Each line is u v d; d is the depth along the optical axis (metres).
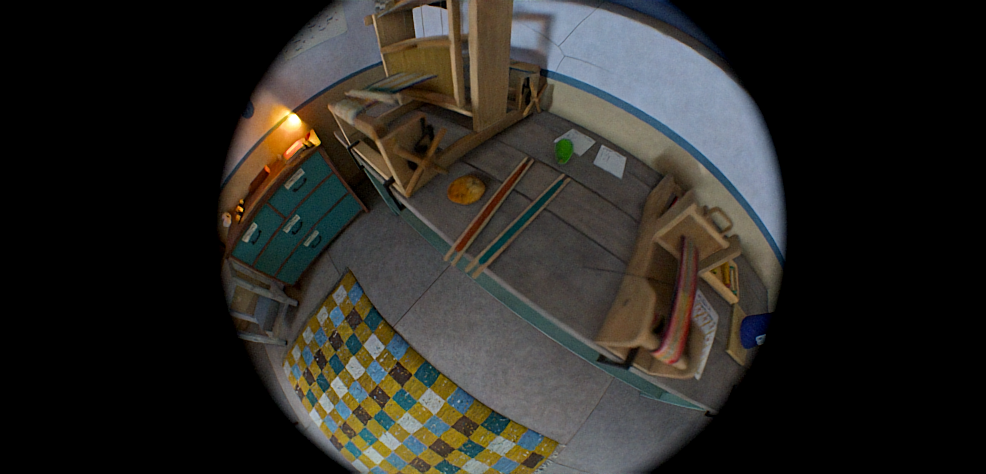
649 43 0.264
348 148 0.500
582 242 0.388
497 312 1.021
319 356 0.723
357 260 1.114
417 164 0.376
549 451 0.574
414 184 0.370
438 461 0.507
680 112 0.354
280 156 0.639
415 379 0.782
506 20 0.269
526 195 0.445
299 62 0.413
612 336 0.242
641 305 0.224
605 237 0.396
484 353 0.901
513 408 0.741
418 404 0.705
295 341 0.723
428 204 0.420
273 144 0.579
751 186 0.264
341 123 0.453
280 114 0.520
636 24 0.240
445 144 0.537
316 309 0.890
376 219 1.289
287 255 0.762
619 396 0.738
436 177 0.464
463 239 0.367
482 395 0.776
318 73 0.585
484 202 0.428
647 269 0.280
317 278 1.005
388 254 1.156
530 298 0.327
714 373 0.198
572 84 0.542
